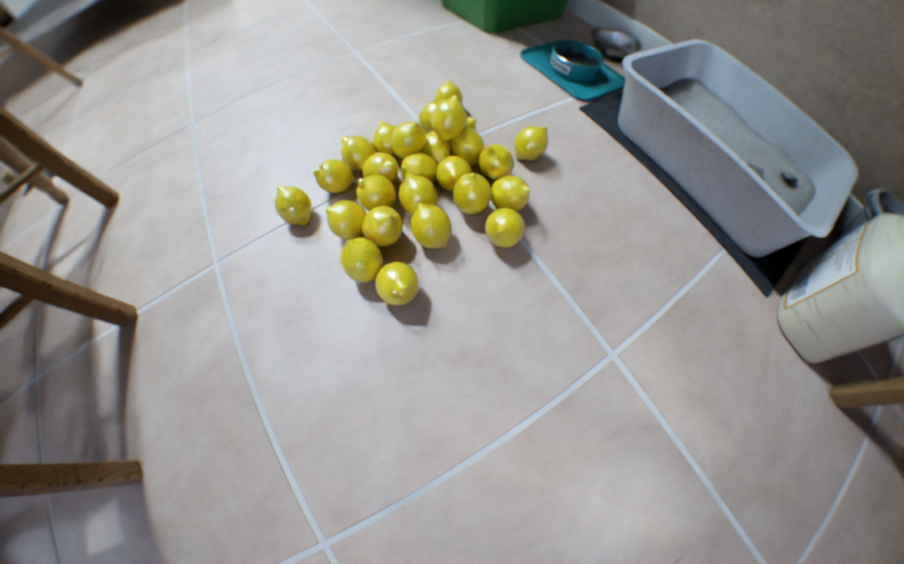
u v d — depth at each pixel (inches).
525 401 17.30
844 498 13.21
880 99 16.24
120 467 12.94
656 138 23.80
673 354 18.42
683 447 15.88
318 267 20.79
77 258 20.63
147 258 20.81
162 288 19.73
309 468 15.31
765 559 12.30
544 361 18.33
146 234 21.81
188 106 29.45
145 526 12.71
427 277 20.62
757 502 13.94
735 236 21.51
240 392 16.93
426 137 23.32
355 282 20.37
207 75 32.24
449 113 20.99
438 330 19.10
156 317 18.72
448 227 20.16
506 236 19.58
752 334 18.89
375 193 20.45
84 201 23.55
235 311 19.21
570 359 18.38
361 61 31.95
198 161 25.48
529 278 20.70
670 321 19.41
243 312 19.21
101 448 14.36
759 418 16.28
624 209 23.38
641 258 21.50
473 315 19.55
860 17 14.78
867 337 13.14
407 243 21.70
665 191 24.39
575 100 29.25
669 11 28.80
